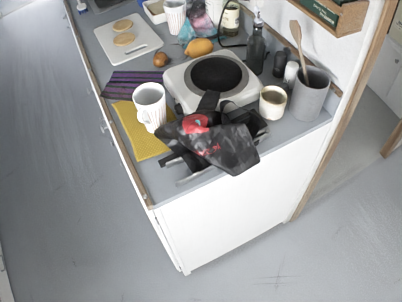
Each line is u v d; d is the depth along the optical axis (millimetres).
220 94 873
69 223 1713
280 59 945
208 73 927
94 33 1217
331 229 1630
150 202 776
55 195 1818
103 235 1671
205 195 877
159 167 839
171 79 933
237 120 909
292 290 1460
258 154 846
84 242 1647
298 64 958
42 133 2101
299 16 844
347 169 1836
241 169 818
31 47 2752
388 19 616
